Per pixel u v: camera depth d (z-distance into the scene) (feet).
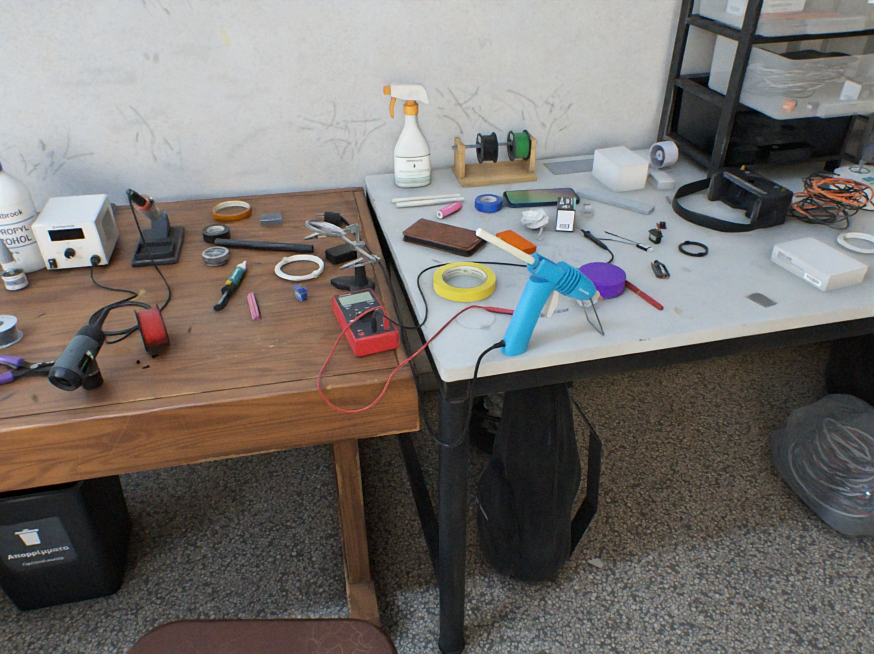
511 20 5.234
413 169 5.094
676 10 5.454
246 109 5.193
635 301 3.836
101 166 5.209
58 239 4.206
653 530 5.594
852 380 6.310
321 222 3.895
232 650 3.126
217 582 5.206
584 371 3.572
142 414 3.237
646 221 4.685
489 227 4.618
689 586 5.169
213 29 4.858
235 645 3.146
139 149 5.197
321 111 5.312
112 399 3.303
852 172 4.998
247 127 5.266
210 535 5.565
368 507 5.794
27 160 5.085
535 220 4.516
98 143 5.116
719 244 4.400
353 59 5.153
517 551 4.908
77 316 3.903
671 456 6.285
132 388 3.371
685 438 6.480
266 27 4.918
